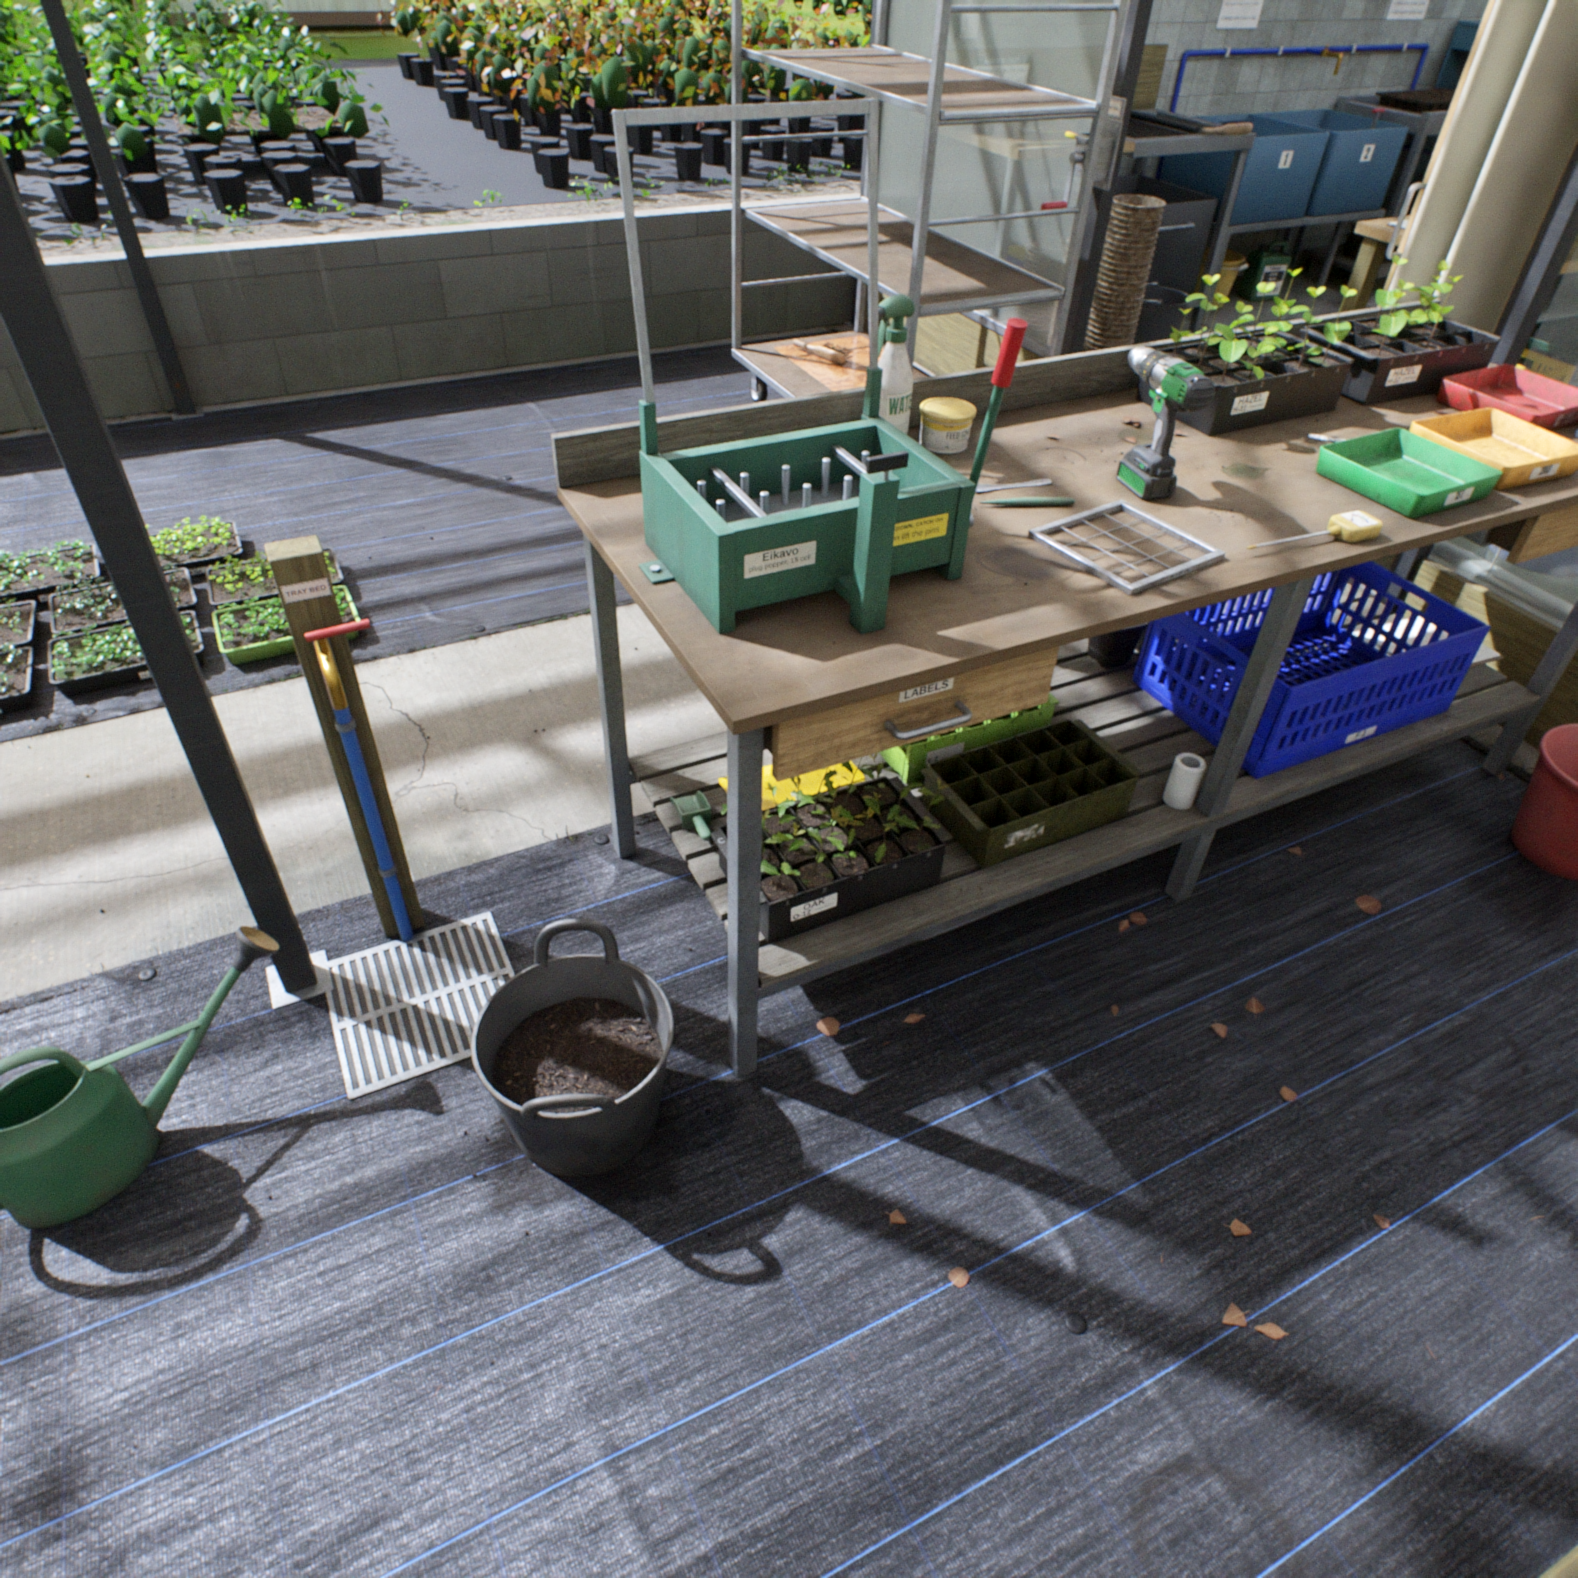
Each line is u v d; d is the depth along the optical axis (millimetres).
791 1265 1714
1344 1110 1966
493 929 2225
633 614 3185
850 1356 1612
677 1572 1401
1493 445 2145
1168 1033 2084
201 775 1734
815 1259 1722
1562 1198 1847
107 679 2805
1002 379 1553
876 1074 1992
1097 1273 1721
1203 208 4995
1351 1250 1763
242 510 3600
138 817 2453
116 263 3868
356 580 3279
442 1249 1715
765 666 1474
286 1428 1513
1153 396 1859
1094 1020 2102
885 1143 1884
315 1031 2024
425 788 2562
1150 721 2439
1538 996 2185
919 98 3101
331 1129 1870
